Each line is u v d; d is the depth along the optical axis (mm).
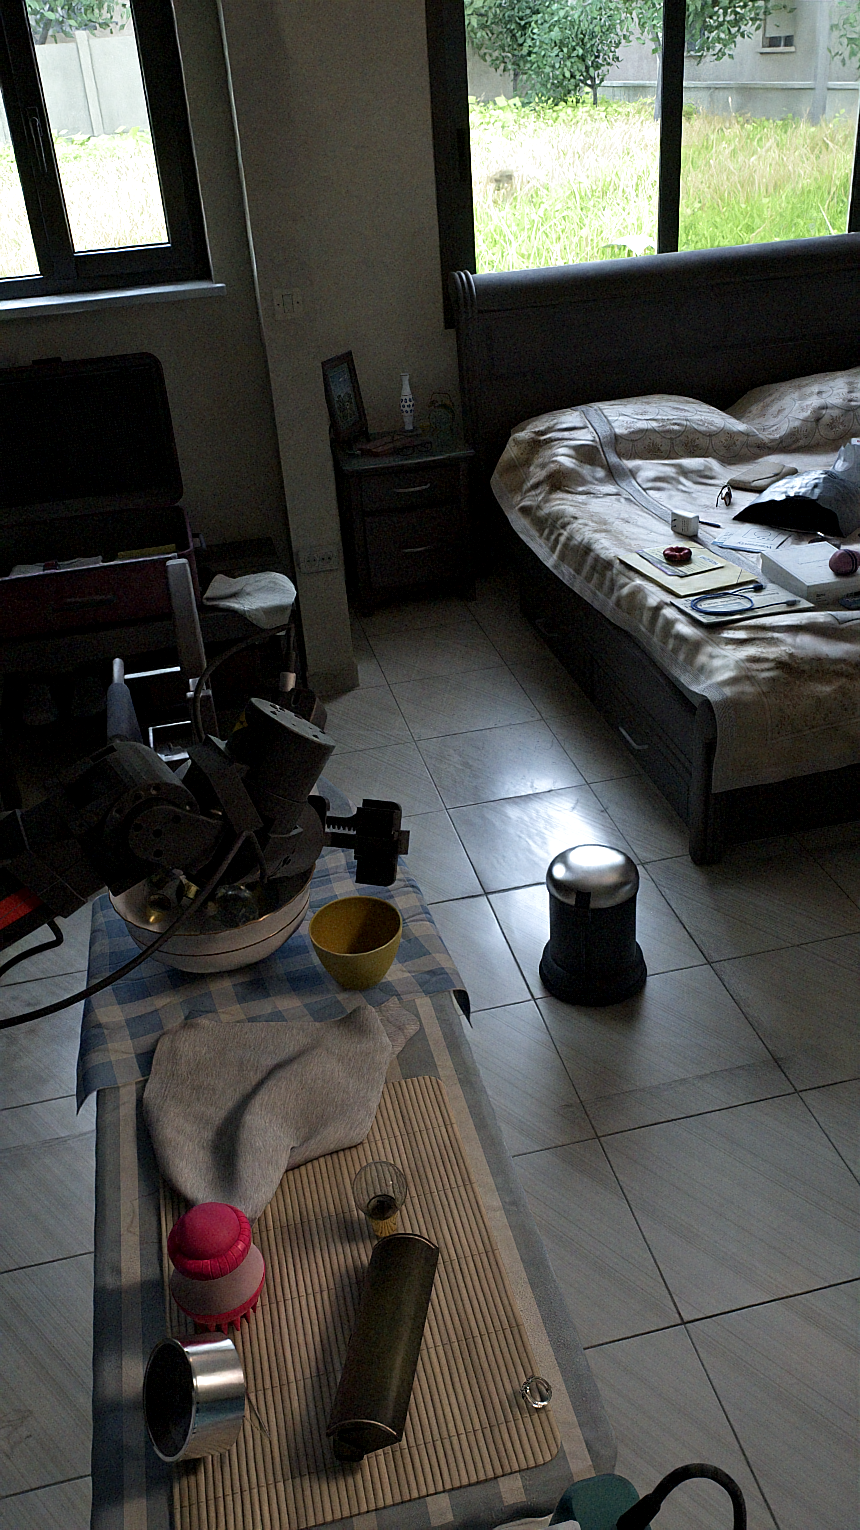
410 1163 1110
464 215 4309
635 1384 1865
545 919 2872
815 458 4146
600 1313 1973
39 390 3490
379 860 868
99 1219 1087
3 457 3532
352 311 4364
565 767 3468
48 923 737
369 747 3650
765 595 3140
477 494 4568
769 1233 2081
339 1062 1197
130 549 3636
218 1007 1319
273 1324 978
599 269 4353
